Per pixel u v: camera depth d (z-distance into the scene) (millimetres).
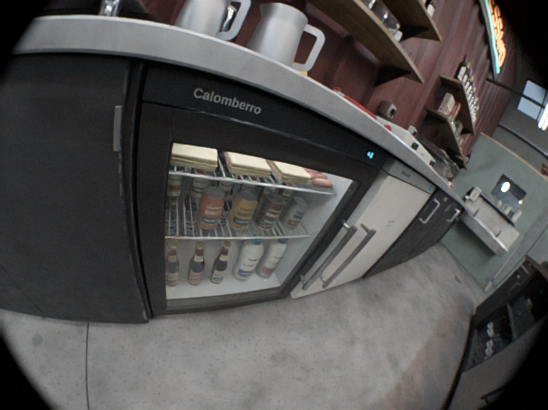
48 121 135
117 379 373
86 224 243
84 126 167
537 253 1677
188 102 236
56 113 136
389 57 740
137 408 328
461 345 949
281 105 291
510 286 913
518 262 2095
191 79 218
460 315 1301
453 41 898
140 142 240
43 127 134
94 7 163
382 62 852
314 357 728
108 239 280
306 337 809
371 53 852
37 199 174
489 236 1936
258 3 554
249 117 285
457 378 653
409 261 1835
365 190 537
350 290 1180
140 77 185
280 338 768
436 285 1627
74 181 197
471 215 2256
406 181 598
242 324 768
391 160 505
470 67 1105
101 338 453
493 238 1867
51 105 127
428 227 1176
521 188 1601
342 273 915
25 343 236
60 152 165
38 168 155
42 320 345
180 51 153
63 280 280
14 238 171
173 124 247
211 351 618
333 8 544
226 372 568
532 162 1870
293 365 672
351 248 740
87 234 254
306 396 560
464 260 2503
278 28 245
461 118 1436
